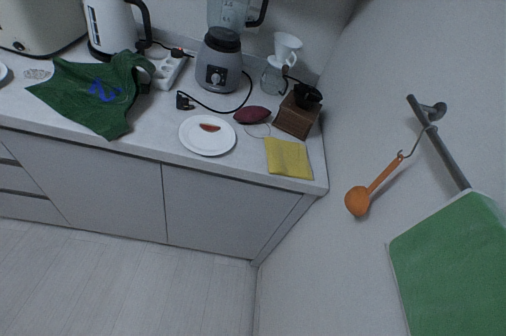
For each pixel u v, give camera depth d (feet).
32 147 2.350
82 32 2.803
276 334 2.901
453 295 0.849
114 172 2.560
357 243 1.760
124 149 2.160
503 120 1.001
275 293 3.278
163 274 4.029
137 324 3.537
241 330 3.817
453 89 1.260
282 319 2.824
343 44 2.907
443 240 0.926
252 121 2.598
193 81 2.899
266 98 3.068
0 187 3.001
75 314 3.439
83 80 2.296
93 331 3.376
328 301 1.958
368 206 1.733
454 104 1.234
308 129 2.601
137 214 3.274
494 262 0.759
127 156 2.338
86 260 3.872
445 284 0.881
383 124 1.777
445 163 1.024
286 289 2.918
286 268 3.086
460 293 0.830
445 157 1.031
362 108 2.128
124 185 2.741
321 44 3.189
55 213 3.464
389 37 1.960
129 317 3.563
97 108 2.140
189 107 2.587
